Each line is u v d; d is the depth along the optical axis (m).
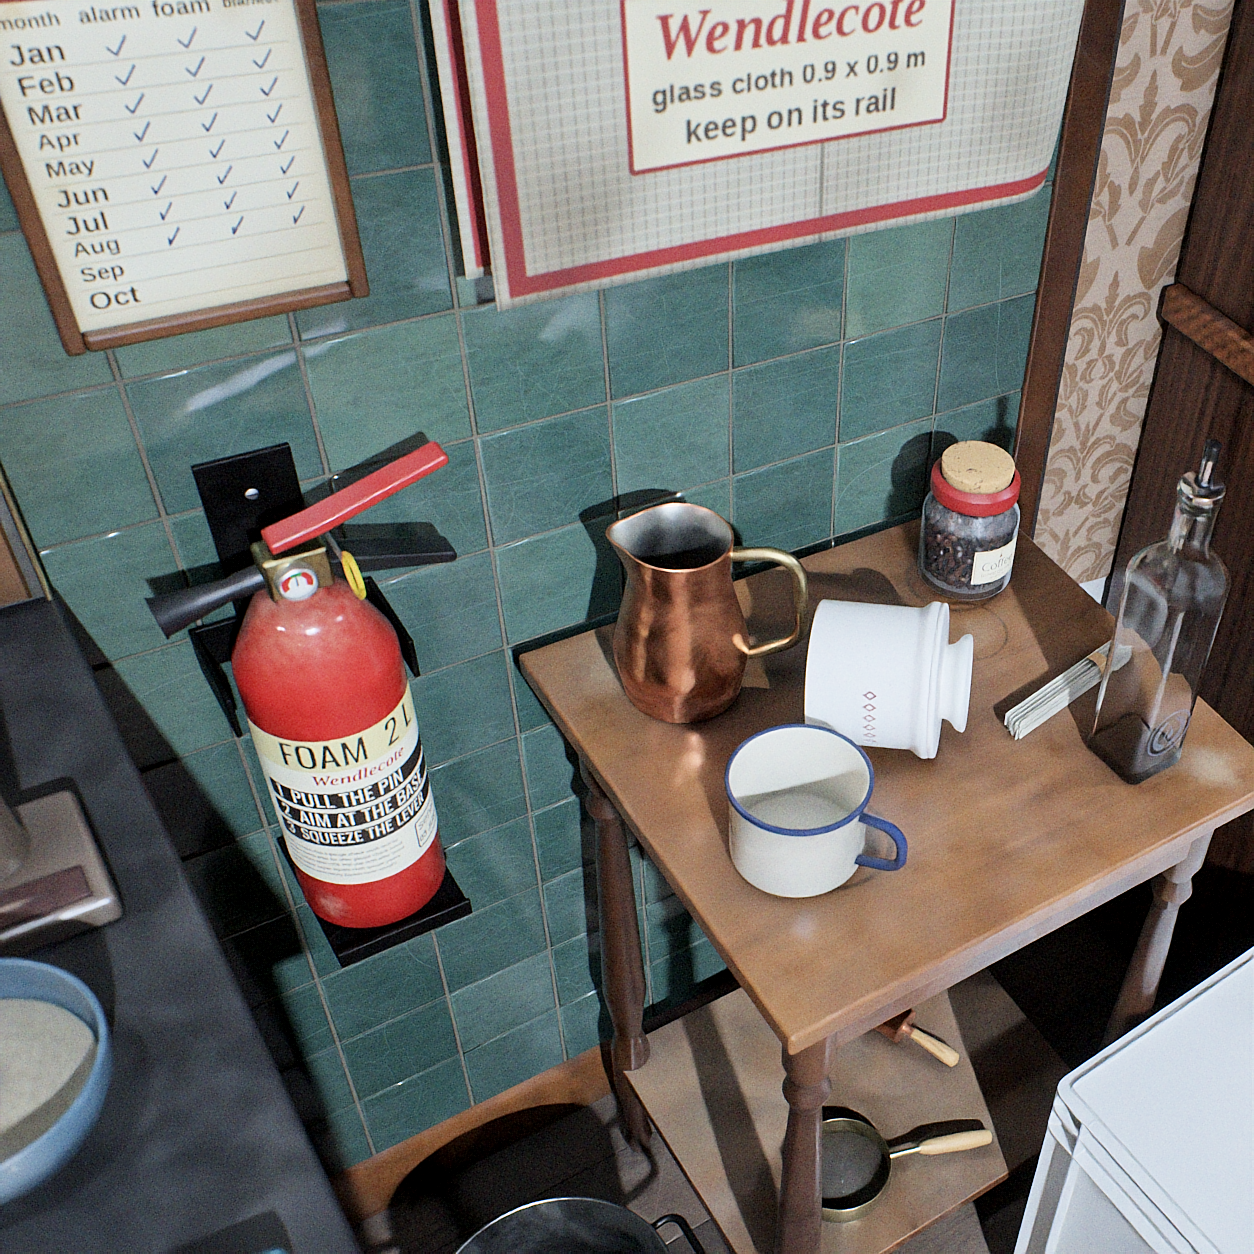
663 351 1.137
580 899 1.487
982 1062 1.629
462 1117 1.594
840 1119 1.529
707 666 1.123
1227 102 1.317
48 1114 0.668
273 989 1.304
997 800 1.151
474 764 1.284
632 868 1.508
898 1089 1.591
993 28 1.018
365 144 0.907
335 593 0.981
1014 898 1.086
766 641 1.166
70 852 0.791
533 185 0.891
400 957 1.378
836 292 1.205
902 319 1.268
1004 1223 1.693
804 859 1.024
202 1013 0.757
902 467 1.383
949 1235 1.674
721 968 1.725
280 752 1.009
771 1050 1.603
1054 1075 1.630
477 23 0.813
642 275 0.975
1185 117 1.332
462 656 1.202
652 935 1.601
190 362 0.924
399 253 0.963
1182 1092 1.358
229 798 1.148
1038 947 1.973
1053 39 1.050
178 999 0.761
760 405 1.230
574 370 1.099
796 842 1.010
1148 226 1.392
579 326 1.078
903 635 1.105
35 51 0.769
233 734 1.115
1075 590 1.345
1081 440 1.533
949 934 1.055
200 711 1.084
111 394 0.907
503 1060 1.576
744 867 1.049
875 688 1.096
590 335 1.089
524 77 0.847
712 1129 1.529
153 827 0.833
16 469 0.900
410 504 1.084
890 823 1.031
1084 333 1.432
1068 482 1.563
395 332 0.995
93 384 0.897
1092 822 1.149
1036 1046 1.653
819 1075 1.090
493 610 1.192
